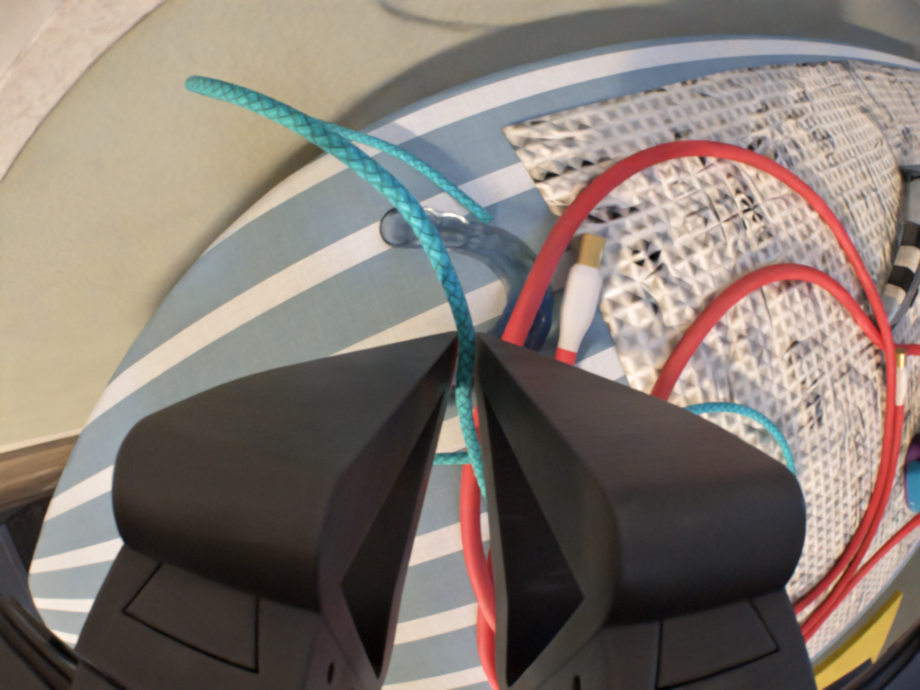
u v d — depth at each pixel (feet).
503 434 0.247
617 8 0.541
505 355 0.233
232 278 0.433
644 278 0.411
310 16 0.378
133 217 0.563
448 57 0.588
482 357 0.282
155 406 0.440
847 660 0.484
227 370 0.435
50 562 0.464
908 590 1.453
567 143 0.413
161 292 0.910
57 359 0.810
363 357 0.194
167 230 0.676
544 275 0.369
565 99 0.417
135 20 0.213
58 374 0.895
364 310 0.428
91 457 0.448
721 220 0.407
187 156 0.517
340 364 0.176
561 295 0.420
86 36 0.180
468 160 0.422
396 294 0.426
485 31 0.544
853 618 0.394
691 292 0.409
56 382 0.932
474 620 0.427
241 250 0.433
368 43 0.481
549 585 0.176
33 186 0.308
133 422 0.442
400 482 0.217
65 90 0.219
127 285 0.762
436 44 0.542
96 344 0.919
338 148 0.197
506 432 0.196
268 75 0.451
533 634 0.164
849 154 0.393
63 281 0.557
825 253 0.401
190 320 0.436
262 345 0.432
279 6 0.336
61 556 0.460
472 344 0.287
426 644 0.429
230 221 0.796
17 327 0.532
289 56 0.435
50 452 1.496
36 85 0.174
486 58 0.626
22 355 0.635
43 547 0.464
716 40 0.406
